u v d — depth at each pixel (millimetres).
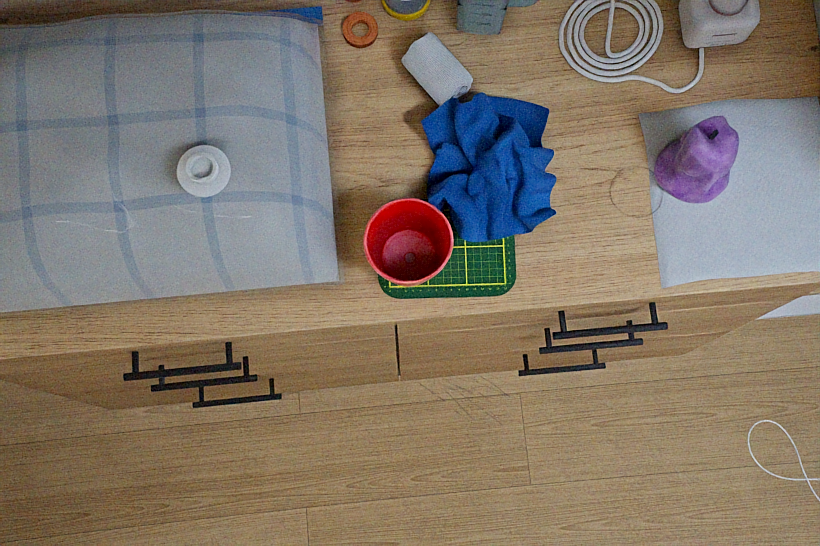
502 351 1820
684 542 2153
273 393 1869
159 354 1475
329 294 1322
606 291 1324
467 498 2169
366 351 1655
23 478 2176
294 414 2204
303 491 2171
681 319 1634
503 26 1400
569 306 1331
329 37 1396
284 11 1386
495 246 1333
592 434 2197
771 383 2221
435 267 1295
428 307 1319
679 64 1388
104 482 2174
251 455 2186
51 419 2201
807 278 1328
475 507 2165
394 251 1323
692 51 1392
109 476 2177
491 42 1395
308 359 1680
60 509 2163
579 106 1376
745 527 2160
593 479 2178
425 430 2198
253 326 1313
